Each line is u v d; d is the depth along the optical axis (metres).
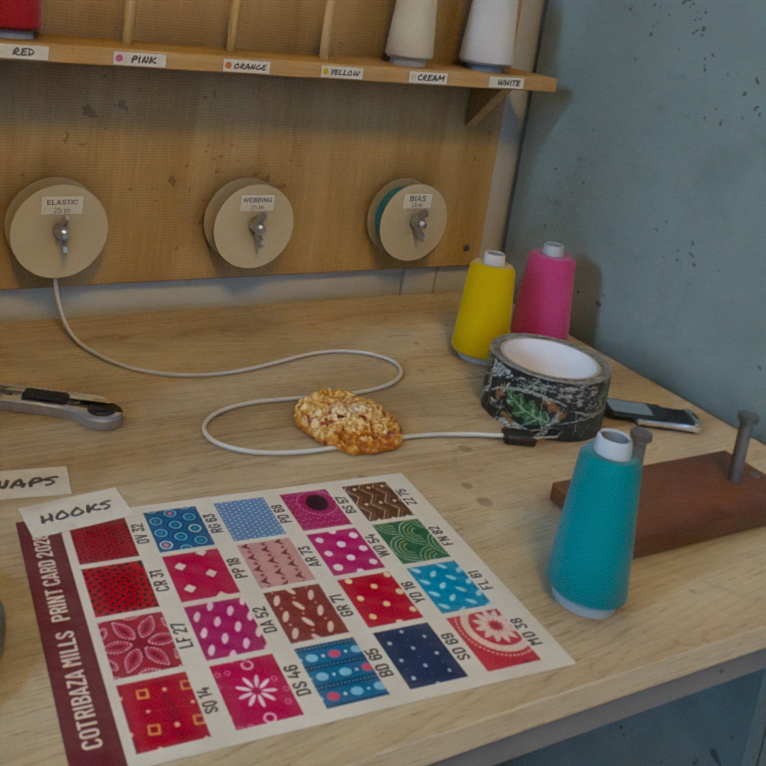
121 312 1.029
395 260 1.167
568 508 0.613
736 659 0.642
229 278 1.081
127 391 0.833
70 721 0.481
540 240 1.181
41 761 0.457
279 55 0.977
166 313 1.019
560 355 0.921
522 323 1.047
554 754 1.154
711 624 0.620
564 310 1.037
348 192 1.111
